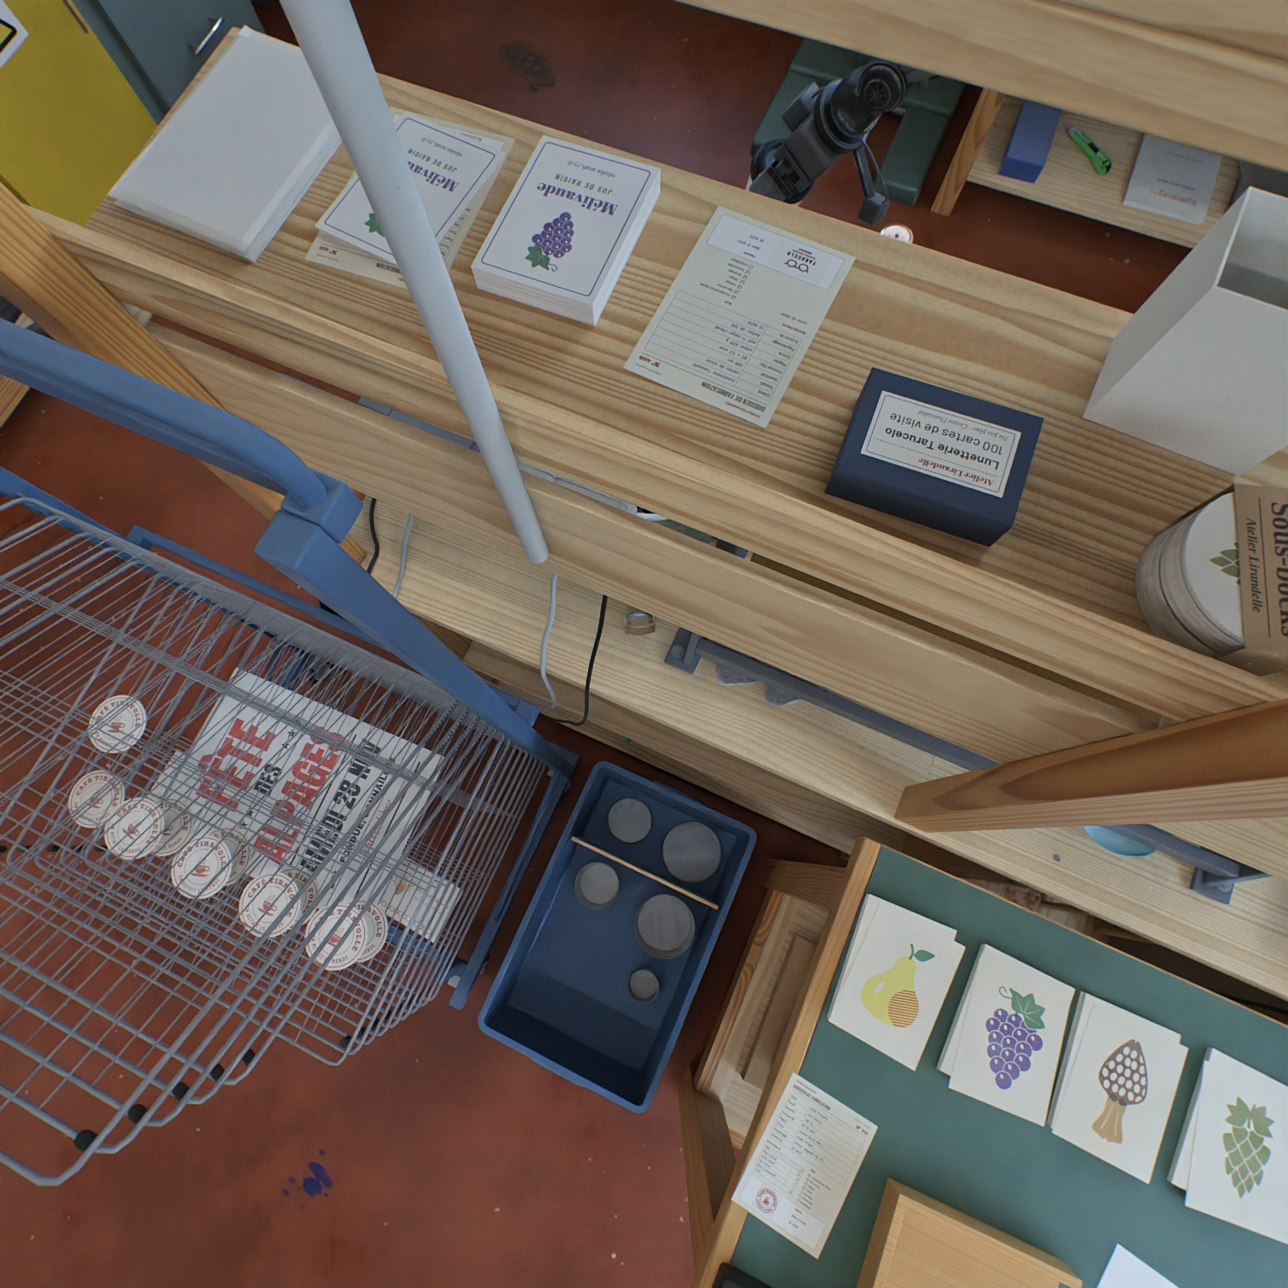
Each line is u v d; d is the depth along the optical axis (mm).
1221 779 371
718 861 1704
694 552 511
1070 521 440
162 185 524
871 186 825
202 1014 592
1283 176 580
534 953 1675
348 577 457
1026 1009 812
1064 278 2105
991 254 2137
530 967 1668
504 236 490
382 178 265
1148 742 444
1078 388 463
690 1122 1344
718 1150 1196
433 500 656
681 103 2337
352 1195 1601
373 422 550
